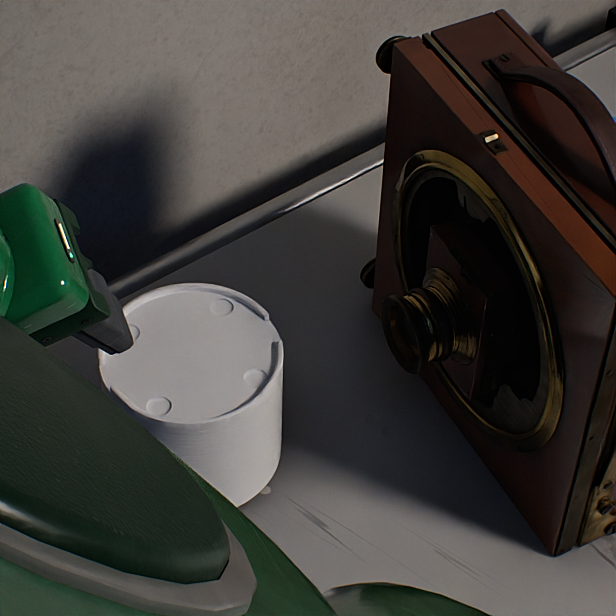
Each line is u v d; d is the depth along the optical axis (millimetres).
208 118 1133
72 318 612
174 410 848
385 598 121
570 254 760
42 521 80
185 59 1079
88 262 629
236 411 844
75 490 86
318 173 1257
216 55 1096
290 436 949
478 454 940
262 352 877
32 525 79
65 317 606
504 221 808
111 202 1123
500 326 835
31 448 87
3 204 595
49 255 587
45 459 87
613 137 778
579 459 827
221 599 92
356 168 1118
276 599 105
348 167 1118
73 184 1087
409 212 916
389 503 917
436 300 848
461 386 887
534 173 791
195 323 890
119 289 1036
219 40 1089
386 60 875
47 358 117
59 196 1086
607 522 892
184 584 90
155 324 889
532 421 859
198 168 1160
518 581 883
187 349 877
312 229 1068
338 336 1004
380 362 990
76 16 992
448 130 834
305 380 979
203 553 93
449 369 895
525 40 864
